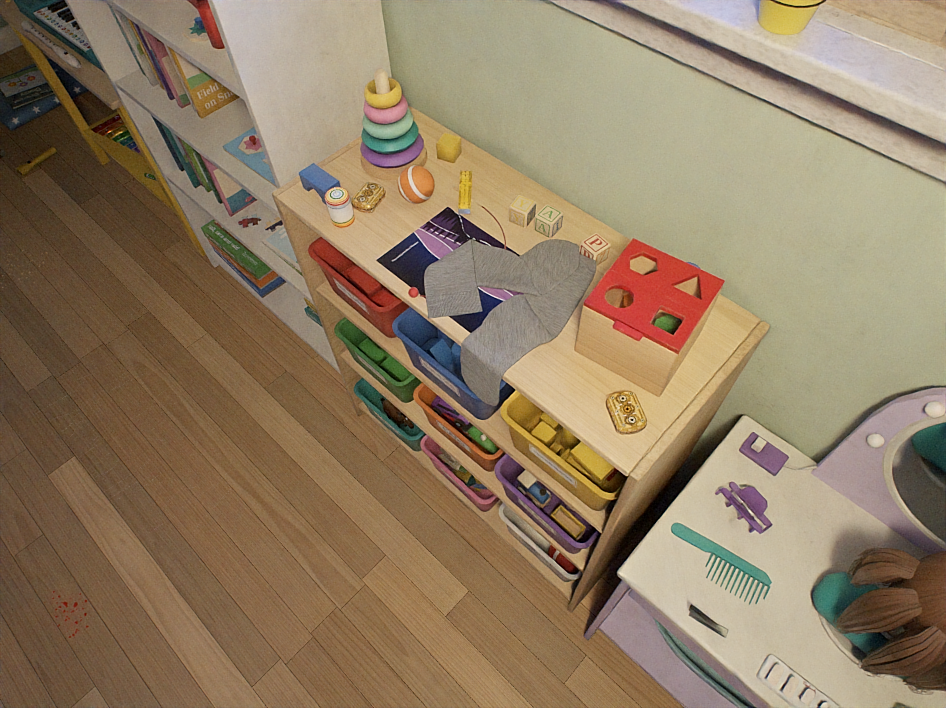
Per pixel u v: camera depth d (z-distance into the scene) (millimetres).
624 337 842
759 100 769
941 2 625
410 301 998
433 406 1433
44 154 2476
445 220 1091
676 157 910
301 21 1034
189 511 1701
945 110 583
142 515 1698
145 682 1479
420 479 1737
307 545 1645
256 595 1580
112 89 1701
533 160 1136
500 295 1000
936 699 886
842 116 697
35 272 2176
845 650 912
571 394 901
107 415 1866
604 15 827
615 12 813
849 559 992
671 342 803
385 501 1705
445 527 1663
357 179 1153
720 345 940
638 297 843
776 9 634
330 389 1898
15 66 2845
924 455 874
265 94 1063
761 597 965
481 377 966
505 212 1099
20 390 1919
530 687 1456
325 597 1573
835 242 817
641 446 855
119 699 1461
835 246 821
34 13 1843
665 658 1360
